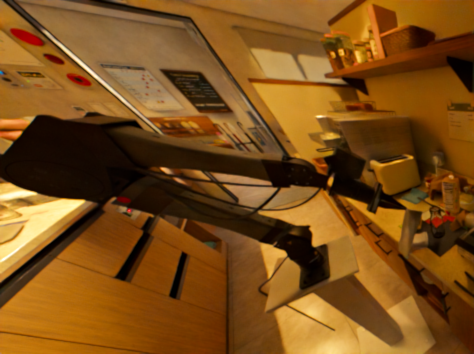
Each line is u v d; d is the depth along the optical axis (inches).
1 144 52.22
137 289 33.54
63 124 7.99
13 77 54.43
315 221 86.70
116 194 9.91
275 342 43.31
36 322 21.94
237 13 77.13
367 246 72.05
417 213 23.22
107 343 25.74
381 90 46.09
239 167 12.07
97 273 30.12
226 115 144.02
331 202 66.27
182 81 123.98
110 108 66.56
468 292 18.31
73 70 59.49
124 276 33.51
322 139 31.48
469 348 38.28
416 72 35.31
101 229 35.24
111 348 25.74
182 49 119.49
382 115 40.24
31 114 58.21
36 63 55.74
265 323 46.98
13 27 51.88
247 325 46.54
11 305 21.27
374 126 34.29
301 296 17.37
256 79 39.76
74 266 28.28
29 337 20.86
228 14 75.99
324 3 68.67
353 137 32.35
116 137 9.00
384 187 35.69
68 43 96.07
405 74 37.55
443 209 33.21
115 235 36.72
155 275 38.15
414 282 44.26
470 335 30.54
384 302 52.08
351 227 74.02
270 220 15.68
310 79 101.53
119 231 37.96
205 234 66.57
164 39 113.87
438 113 37.16
